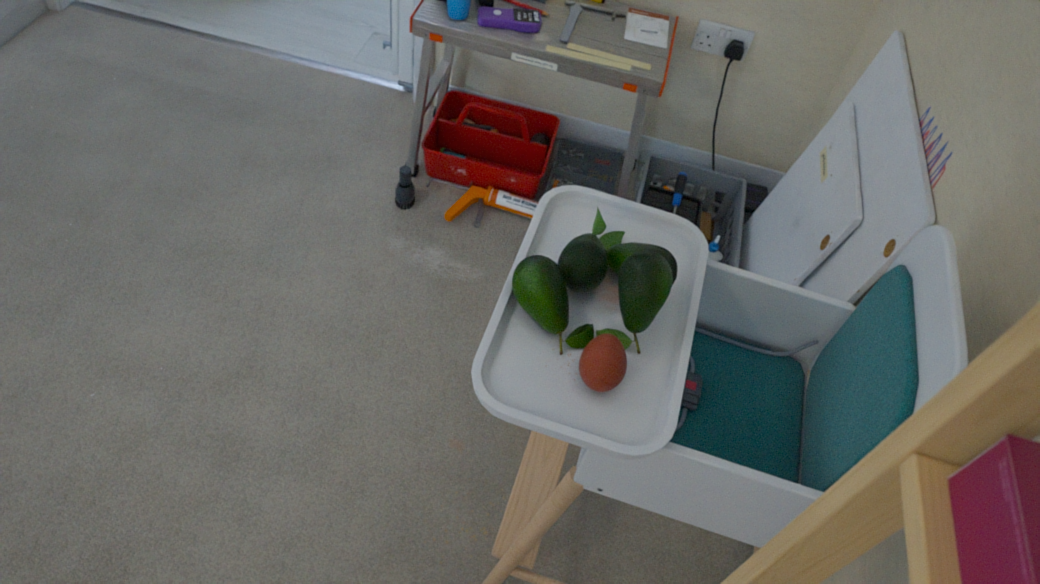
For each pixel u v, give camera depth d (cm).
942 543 34.7
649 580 146.5
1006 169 100.7
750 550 153.0
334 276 183.1
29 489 141.6
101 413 153.1
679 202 191.6
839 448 92.8
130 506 142.2
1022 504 31.0
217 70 226.2
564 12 178.8
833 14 177.9
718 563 150.4
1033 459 32.5
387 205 200.2
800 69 190.8
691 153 218.3
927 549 34.4
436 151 215.3
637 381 93.2
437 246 193.5
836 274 141.6
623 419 89.5
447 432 160.8
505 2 178.0
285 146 209.3
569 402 90.0
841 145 155.3
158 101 214.2
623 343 95.5
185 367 162.3
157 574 135.3
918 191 121.7
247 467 150.1
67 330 164.1
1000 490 32.7
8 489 141.0
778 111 201.7
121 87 216.0
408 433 159.5
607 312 99.4
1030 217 92.3
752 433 107.4
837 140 158.2
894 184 130.7
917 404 79.1
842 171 150.2
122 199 189.6
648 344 97.0
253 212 192.6
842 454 91.4
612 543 150.2
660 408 91.1
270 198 196.4
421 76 182.2
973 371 34.1
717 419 108.1
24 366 157.3
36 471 143.9
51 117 204.7
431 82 200.0
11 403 151.8
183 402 157.1
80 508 140.7
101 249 179.0
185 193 193.6
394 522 147.1
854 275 134.1
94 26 232.1
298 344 169.7
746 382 112.9
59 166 193.8
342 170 206.3
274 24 244.6
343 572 139.9
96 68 219.8
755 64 192.8
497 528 149.1
